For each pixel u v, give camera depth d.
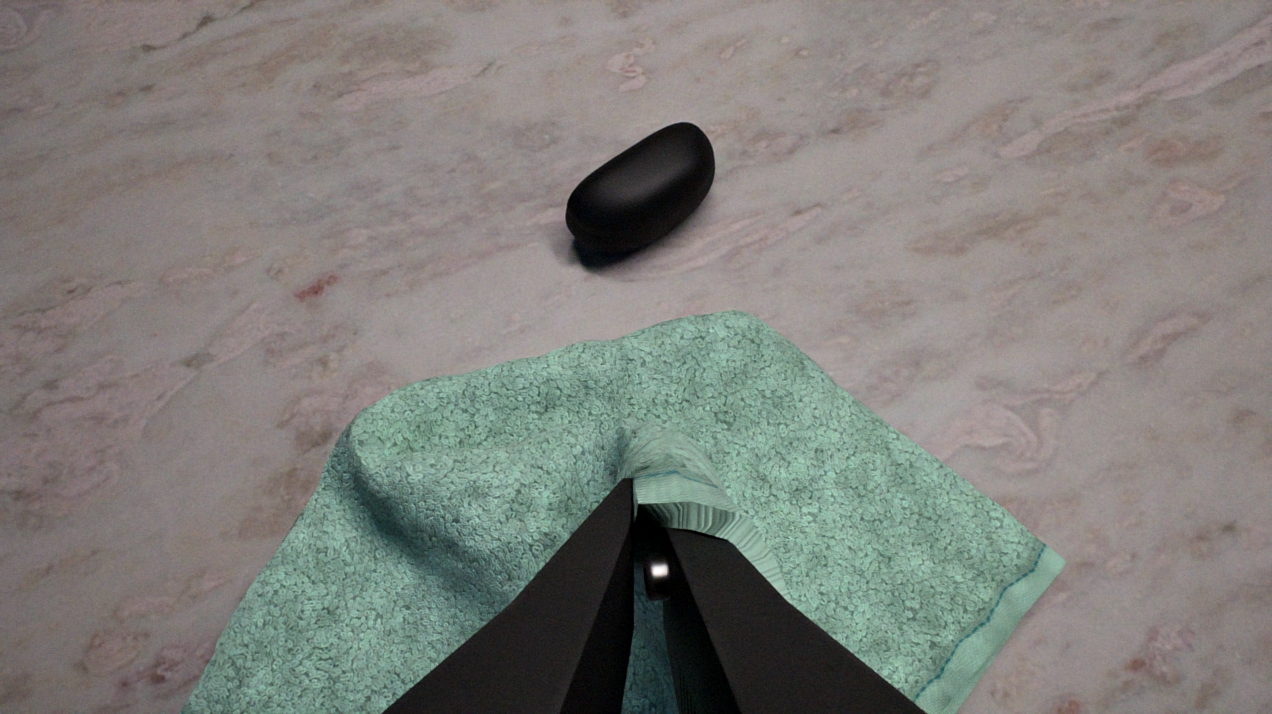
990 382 0.304
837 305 0.316
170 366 0.302
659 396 0.271
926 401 0.300
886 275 0.321
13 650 0.263
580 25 0.370
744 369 0.279
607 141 0.345
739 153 0.343
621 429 0.239
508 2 0.375
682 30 0.370
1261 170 0.343
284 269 0.319
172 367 0.302
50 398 0.297
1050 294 0.318
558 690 0.074
